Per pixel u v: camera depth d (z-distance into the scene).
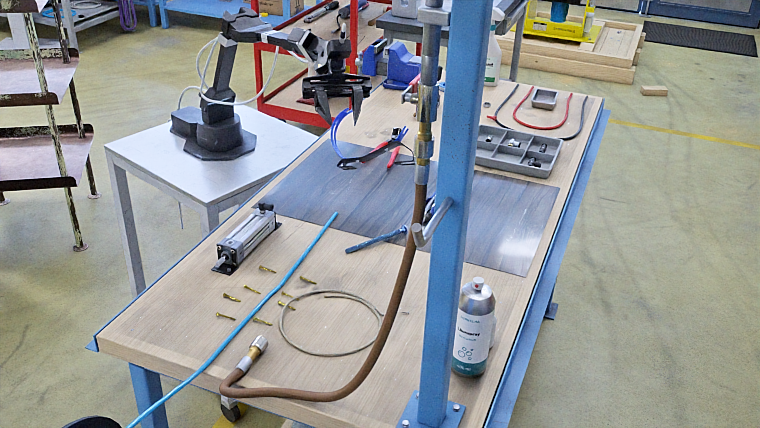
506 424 1.191
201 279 1.435
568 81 4.920
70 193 2.887
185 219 3.248
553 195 1.774
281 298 1.392
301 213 1.660
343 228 1.612
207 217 1.838
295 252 1.527
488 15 0.793
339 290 1.412
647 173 3.791
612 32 5.519
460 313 1.161
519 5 3.924
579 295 2.867
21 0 2.454
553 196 1.769
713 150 4.060
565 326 2.700
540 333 2.661
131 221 2.203
